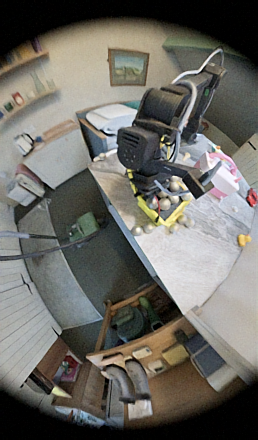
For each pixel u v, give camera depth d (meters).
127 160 0.148
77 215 1.223
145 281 1.040
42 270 1.036
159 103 0.075
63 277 1.031
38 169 0.836
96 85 0.477
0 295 0.407
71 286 1.007
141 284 1.032
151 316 0.621
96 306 0.954
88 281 1.035
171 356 0.237
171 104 0.069
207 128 1.272
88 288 1.013
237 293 0.192
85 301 0.964
